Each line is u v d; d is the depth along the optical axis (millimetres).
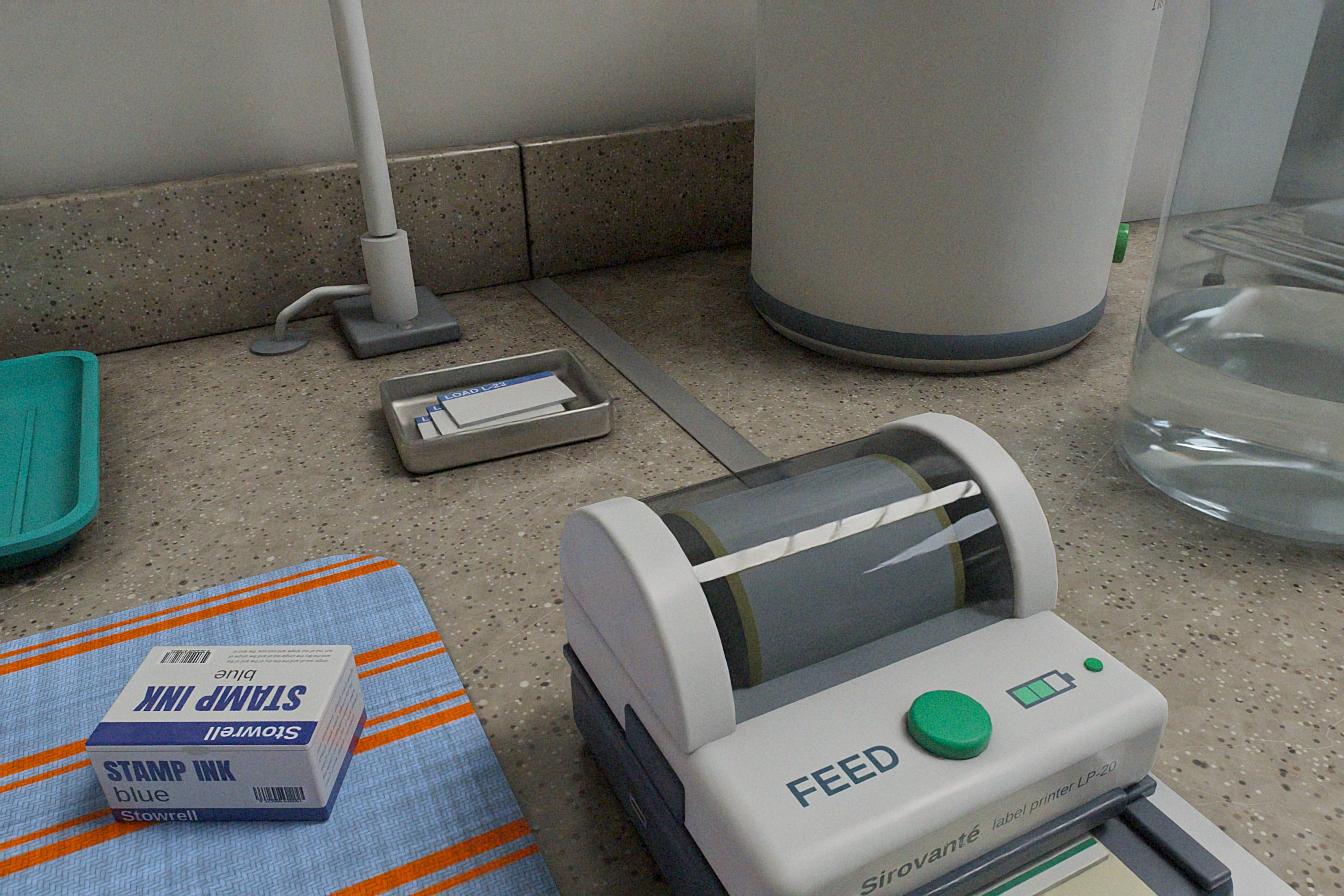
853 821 199
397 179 602
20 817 278
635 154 663
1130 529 397
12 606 366
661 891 256
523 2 611
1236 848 263
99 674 330
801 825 198
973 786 207
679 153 677
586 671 279
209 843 270
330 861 264
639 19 648
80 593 372
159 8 528
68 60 520
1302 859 261
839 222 508
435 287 642
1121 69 469
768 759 213
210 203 561
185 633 348
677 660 212
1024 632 248
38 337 551
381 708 314
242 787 268
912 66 457
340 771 284
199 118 559
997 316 509
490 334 588
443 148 620
